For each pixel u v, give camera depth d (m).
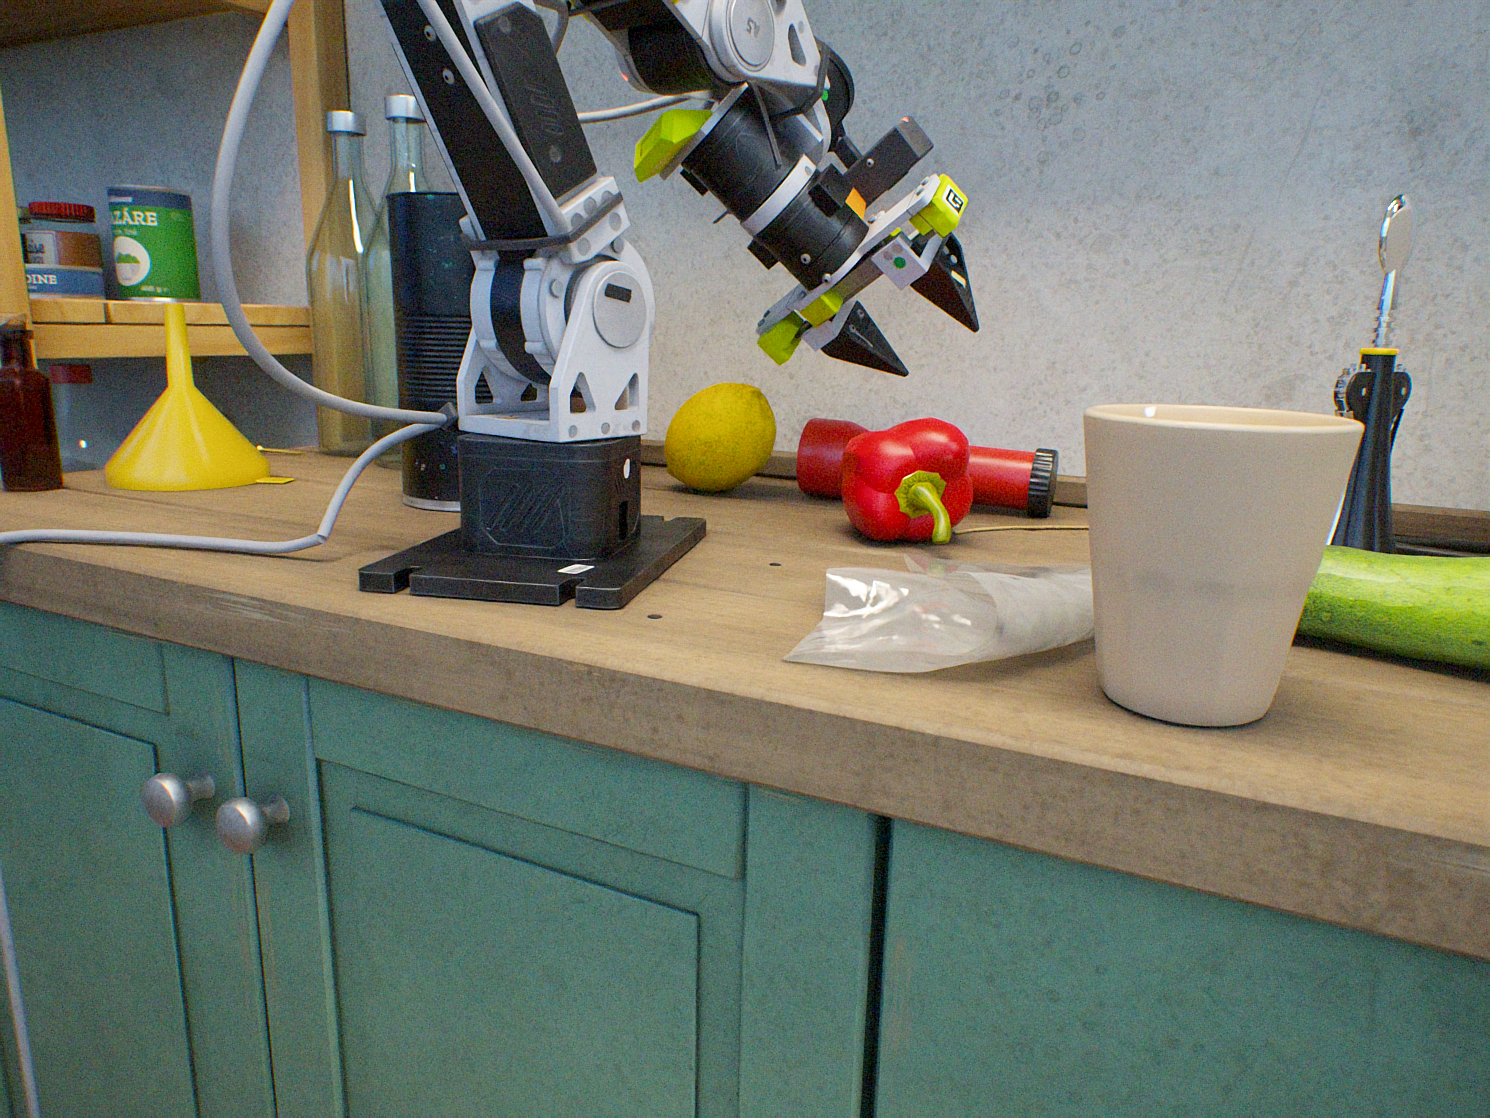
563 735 0.412
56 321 0.834
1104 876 0.349
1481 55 0.621
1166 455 0.315
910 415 0.825
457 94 0.464
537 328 0.495
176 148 1.144
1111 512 0.338
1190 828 0.307
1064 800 0.323
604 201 0.496
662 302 0.906
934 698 0.363
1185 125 0.698
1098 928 0.354
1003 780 0.331
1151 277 0.726
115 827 0.626
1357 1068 0.324
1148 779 0.310
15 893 0.698
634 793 0.434
